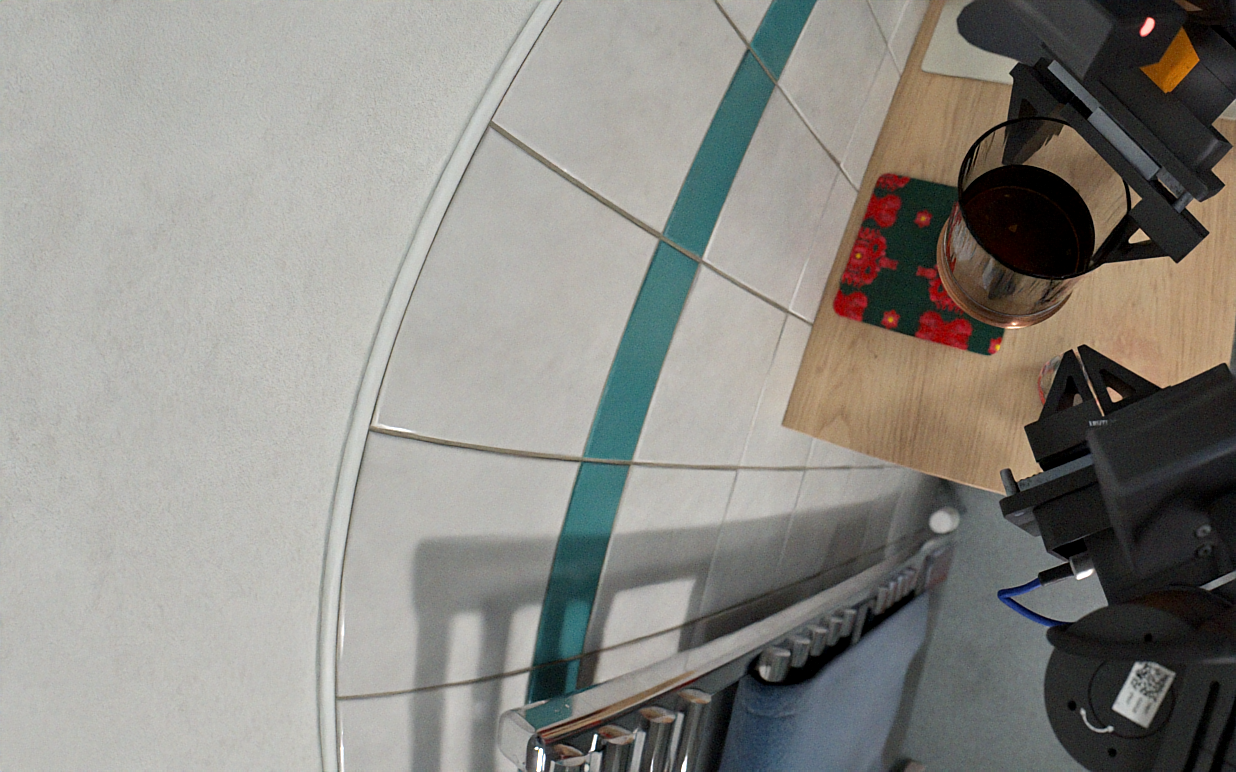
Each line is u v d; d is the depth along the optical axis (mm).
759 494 525
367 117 171
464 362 225
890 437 541
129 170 68
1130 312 568
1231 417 137
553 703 194
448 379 215
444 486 208
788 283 538
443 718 171
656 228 358
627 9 303
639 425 357
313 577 127
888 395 559
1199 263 581
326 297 157
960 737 1021
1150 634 151
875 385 564
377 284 182
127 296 65
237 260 116
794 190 525
